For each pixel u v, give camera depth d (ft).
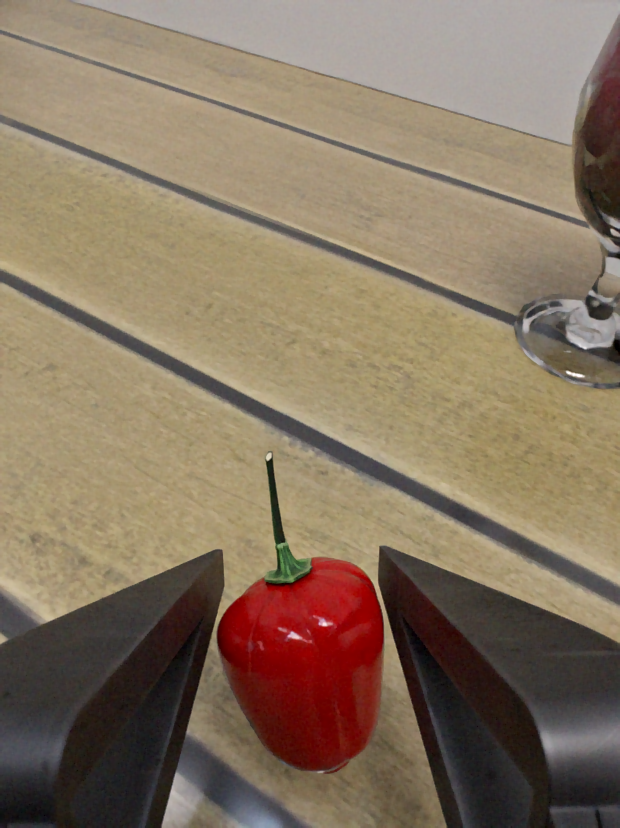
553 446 0.803
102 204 1.140
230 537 0.693
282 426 0.805
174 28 1.756
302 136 1.361
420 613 0.358
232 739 0.557
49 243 1.051
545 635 0.283
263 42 1.634
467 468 0.773
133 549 0.678
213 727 0.563
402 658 0.407
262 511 0.718
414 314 0.969
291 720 0.385
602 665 0.250
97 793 0.314
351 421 0.816
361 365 0.887
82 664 0.259
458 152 1.344
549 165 1.323
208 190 1.191
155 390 0.837
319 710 0.384
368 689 0.400
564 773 0.211
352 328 0.940
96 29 1.746
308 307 0.969
